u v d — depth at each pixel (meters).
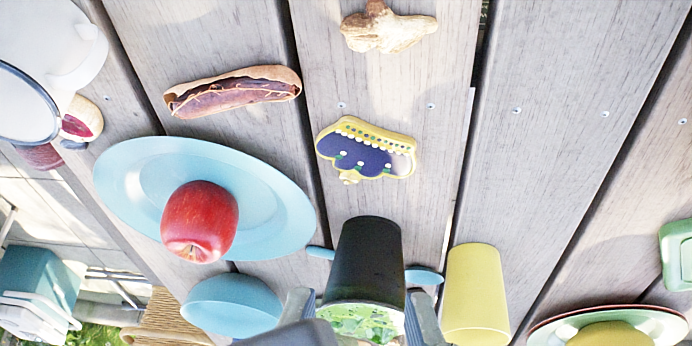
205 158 0.489
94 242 2.471
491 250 0.575
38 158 0.826
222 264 0.689
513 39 0.350
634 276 0.615
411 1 0.333
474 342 0.575
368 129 0.430
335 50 0.374
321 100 0.417
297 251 0.636
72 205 2.188
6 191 2.154
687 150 0.420
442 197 0.512
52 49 0.329
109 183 0.519
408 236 0.581
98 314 3.176
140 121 0.459
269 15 0.353
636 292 0.652
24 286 2.468
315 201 0.547
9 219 2.219
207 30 0.368
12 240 2.584
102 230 2.352
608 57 0.352
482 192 0.499
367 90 0.404
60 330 2.679
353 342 0.808
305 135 0.478
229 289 0.660
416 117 0.423
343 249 0.535
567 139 0.426
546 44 0.350
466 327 0.517
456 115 0.417
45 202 2.200
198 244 0.492
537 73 0.372
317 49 0.374
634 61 0.352
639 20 0.323
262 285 0.697
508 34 0.347
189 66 0.399
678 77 0.358
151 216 0.575
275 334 0.121
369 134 0.433
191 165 0.501
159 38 0.377
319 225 0.583
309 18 0.352
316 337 0.120
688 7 0.310
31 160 0.833
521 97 0.393
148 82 0.417
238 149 0.480
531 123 0.415
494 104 0.402
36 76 0.315
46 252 2.592
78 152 0.508
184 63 0.396
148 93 0.428
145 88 0.423
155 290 1.597
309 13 0.349
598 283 0.638
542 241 0.564
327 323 0.136
